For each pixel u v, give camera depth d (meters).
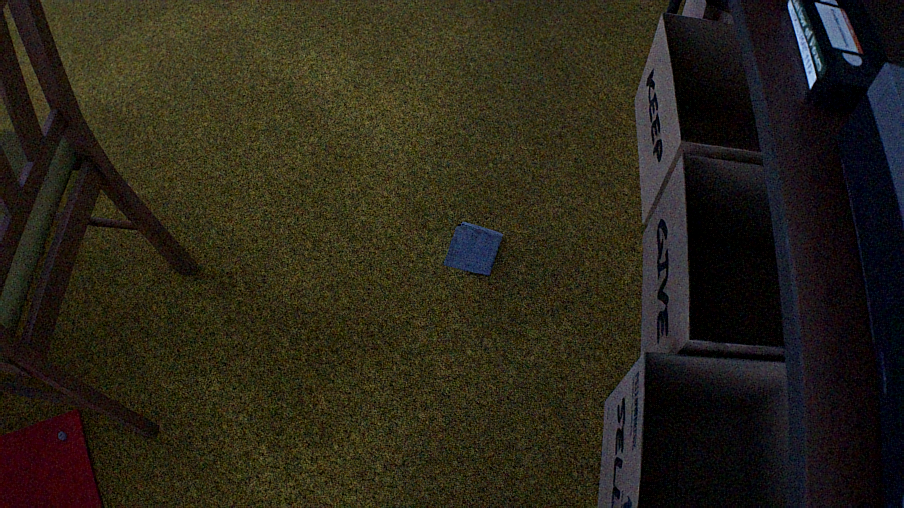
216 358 1.280
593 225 1.425
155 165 1.511
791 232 0.566
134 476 1.154
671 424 1.206
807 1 0.658
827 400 0.487
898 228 0.476
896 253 0.476
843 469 0.456
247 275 1.370
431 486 1.163
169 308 1.332
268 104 1.594
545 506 1.142
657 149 1.332
